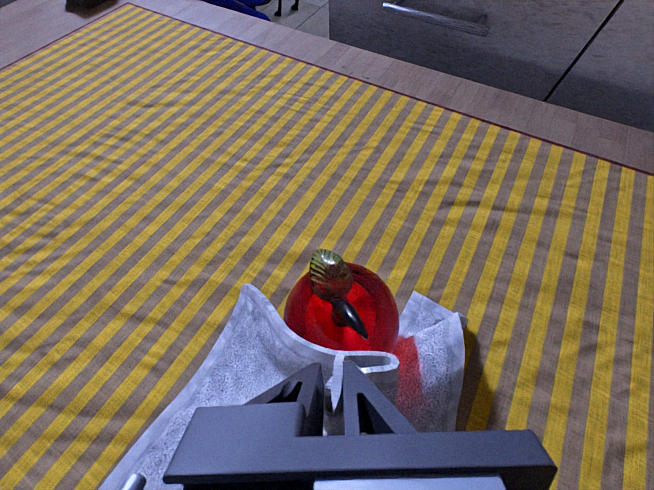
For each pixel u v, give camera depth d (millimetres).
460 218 261
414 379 171
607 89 371
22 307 231
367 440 62
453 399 175
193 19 456
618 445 178
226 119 336
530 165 289
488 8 369
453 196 273
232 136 322
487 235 252
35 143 324
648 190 271
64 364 209
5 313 229
